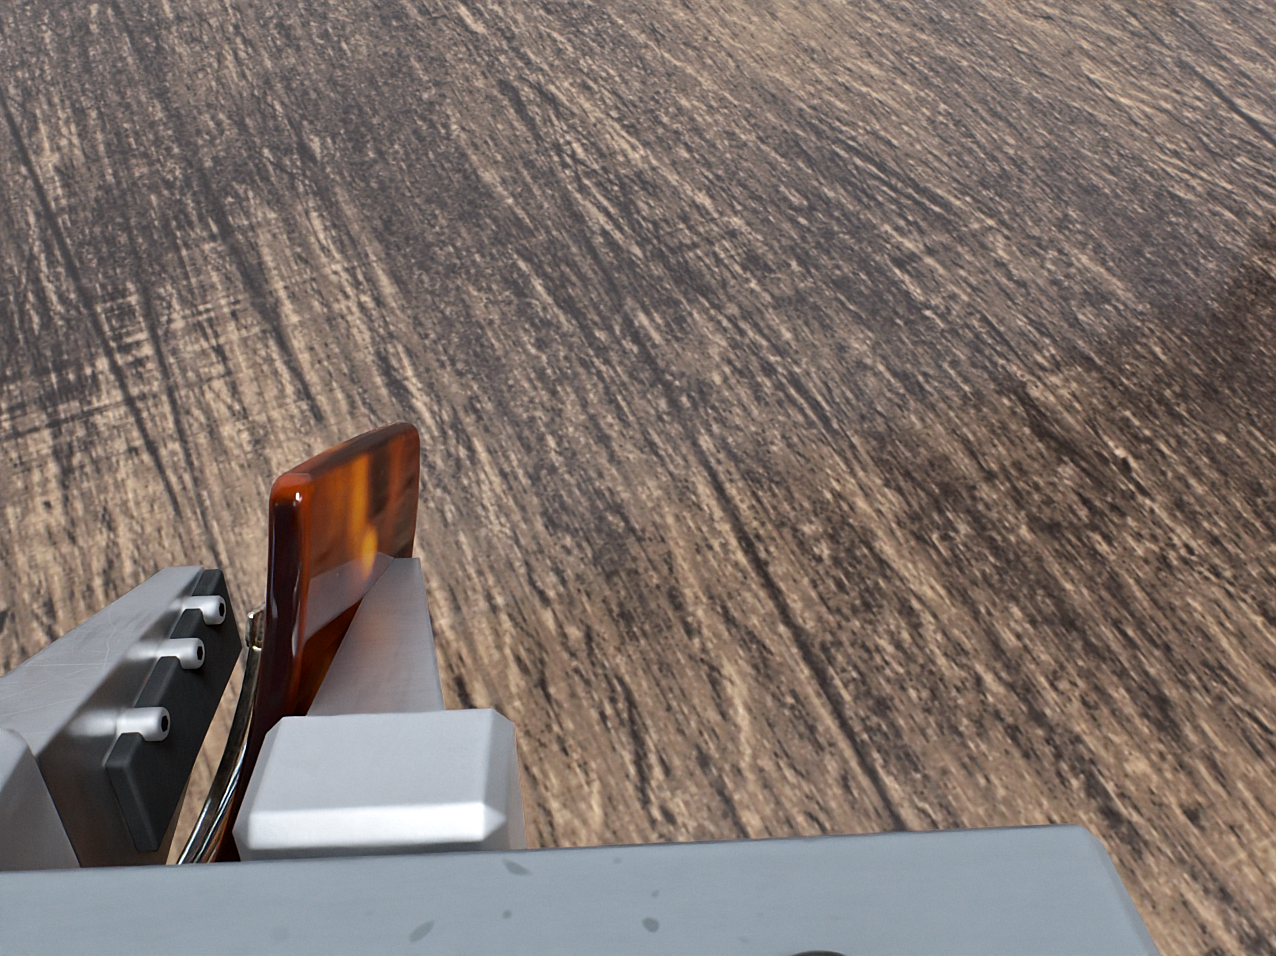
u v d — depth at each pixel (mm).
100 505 255
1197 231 325
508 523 257
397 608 103
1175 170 341
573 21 370
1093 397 287
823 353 291
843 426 278
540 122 340
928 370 290
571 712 232
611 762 226
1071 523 264
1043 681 241
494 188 322
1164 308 307
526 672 236
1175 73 369
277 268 300
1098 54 373
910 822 222
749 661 240
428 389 279
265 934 56
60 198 312
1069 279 311
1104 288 310
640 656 240
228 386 276
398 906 57
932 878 58
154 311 289
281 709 90
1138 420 283
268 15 365
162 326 287
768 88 354
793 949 54
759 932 55
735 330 295
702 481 266
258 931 56
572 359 286
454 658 237
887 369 289
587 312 296
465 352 286
